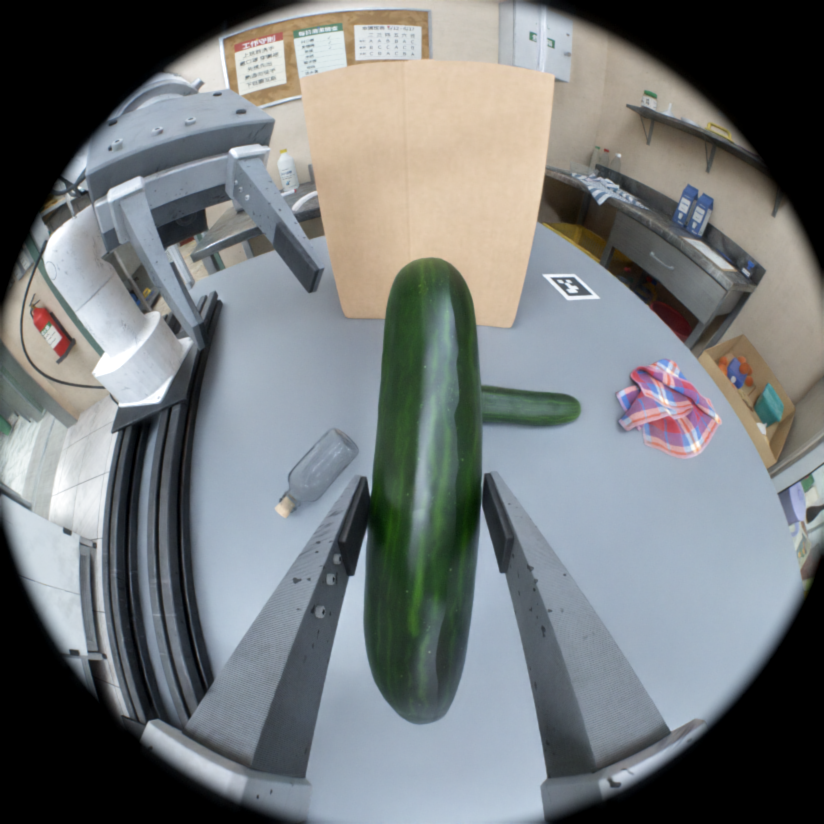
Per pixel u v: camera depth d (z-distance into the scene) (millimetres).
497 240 294
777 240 350
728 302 659
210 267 705
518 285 341
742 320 728
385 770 117
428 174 241
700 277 612
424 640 66
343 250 326
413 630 67
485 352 378
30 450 1045
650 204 955
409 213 282
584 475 278
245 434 317
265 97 572
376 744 137
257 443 310
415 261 99
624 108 680
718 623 148
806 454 226
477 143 203
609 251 1010
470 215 274
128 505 239
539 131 177
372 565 81
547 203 1444
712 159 443
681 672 130
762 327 618
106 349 222
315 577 50
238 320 450
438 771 116
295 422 325
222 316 464
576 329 409
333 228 300
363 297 389
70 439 1129
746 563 176
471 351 89
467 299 93
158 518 219
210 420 330
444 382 82
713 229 672
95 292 169
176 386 306
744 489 235
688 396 313
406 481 78
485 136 195
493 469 288
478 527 84
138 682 106
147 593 195
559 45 421
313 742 132
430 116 185
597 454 290
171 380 310
